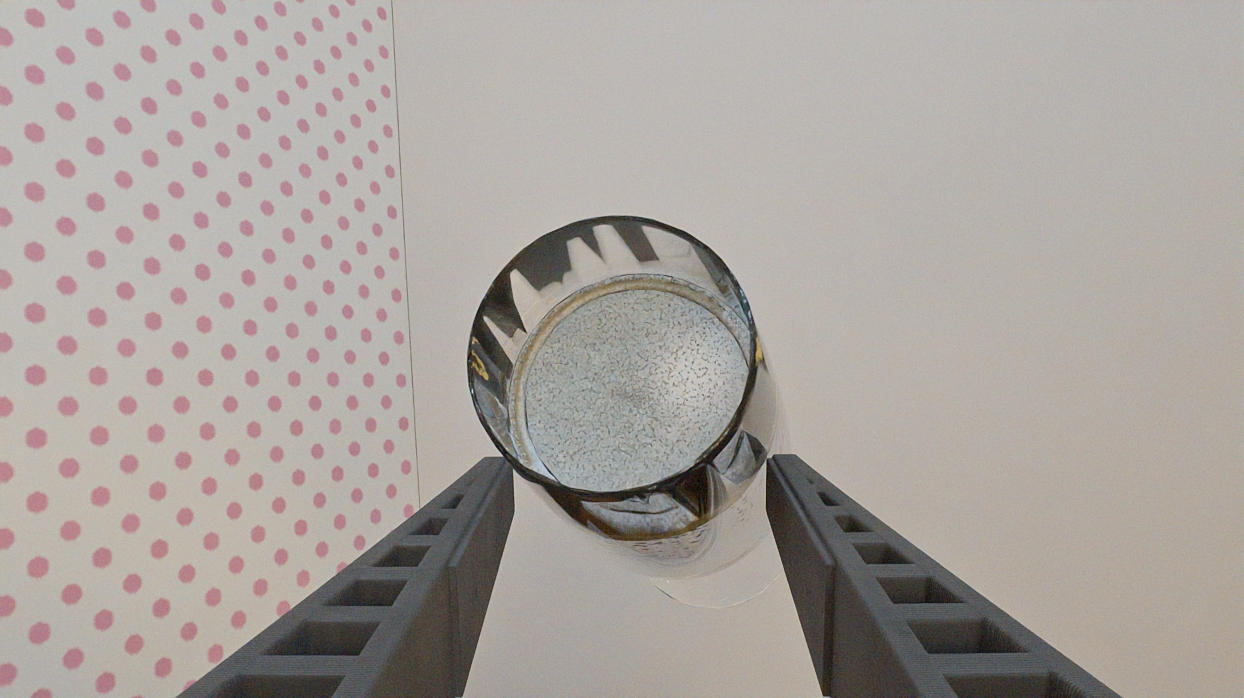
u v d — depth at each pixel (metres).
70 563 0.524
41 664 0.503
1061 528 0.507
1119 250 0.499
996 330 0.532
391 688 0.080
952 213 0.549
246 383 0.641
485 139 0.751
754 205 0.619
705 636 0.620
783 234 0.606
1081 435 0.505
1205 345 0.475
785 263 0.604
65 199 0.549
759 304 0.613
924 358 0.553
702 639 0.622
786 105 0.610
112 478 0.552
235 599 0.611
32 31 0.545
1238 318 0.468
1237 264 0.469
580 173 0.697
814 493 0.128
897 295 0.564
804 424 0.591
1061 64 0.520
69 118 0.558
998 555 0.524
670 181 0.655
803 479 0.136
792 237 0.603
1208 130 0.479
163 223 0.603
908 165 0.564
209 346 0.620
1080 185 0.512
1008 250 0.530
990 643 0.085
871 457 0.567
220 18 0.662
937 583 0.095
